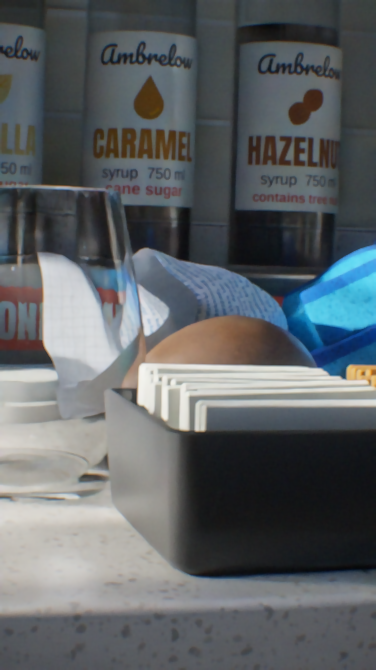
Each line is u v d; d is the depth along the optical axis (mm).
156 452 358
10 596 323
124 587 336
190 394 361
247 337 486
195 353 480
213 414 350
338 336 582
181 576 349
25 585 334
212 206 999
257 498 347
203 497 344
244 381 394
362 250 665
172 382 389
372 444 353
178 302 549
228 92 996
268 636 328
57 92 965
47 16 958
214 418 350
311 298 583
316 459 350
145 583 341
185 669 324
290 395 368
